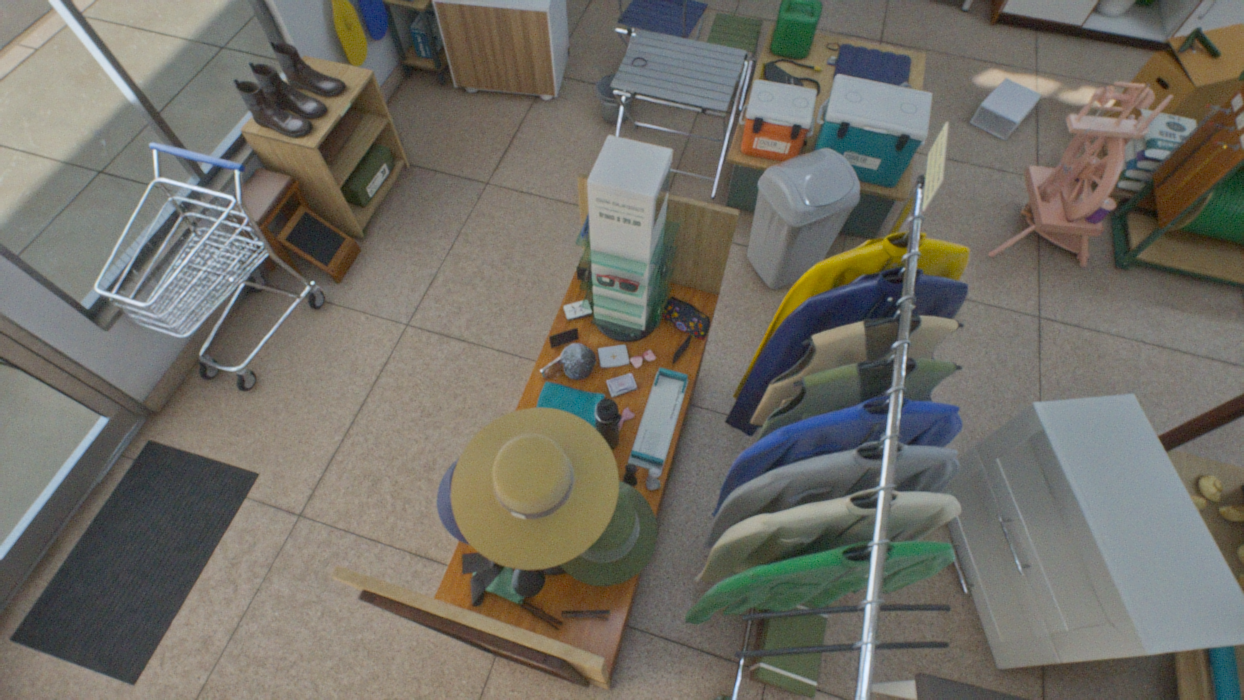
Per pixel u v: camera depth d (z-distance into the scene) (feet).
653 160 5.343
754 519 4.412
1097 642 6.113
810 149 10.392
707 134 12.264
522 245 10.911
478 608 5.771
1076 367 9.803
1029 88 12.970
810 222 8.945
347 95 9.724
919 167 11.866
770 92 9.762
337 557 8.351
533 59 11.814
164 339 9.144
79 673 7.670
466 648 7.828
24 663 7.720
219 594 8.119
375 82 10.145
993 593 7.727
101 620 7.949
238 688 7.601
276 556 8.352
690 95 9.792
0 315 7.078
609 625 5.707
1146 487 6.284
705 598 4.680
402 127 12.312
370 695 7.573
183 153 7.928
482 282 10.526
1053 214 10.139
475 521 4.471
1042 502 6.740
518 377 9.665
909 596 8.153
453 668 7.719
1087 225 10.031
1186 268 10.475
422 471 8.931
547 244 10.924
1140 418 6.648
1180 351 9.952
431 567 8.296
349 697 7.561
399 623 7.963
